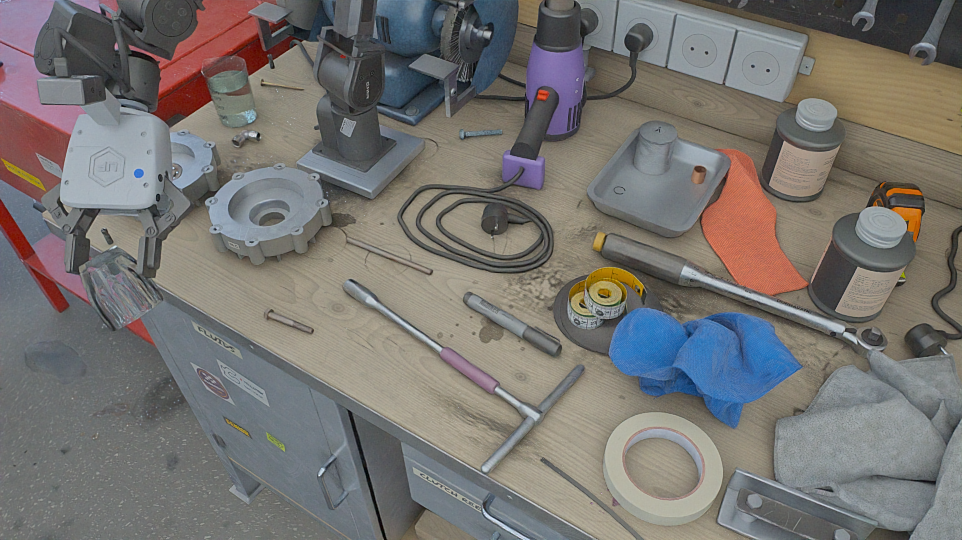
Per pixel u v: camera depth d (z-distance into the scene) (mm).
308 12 1176
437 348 832
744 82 1006
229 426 1341
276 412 1127
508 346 847
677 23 1005
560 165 1073
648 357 757
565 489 724
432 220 997
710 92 1094
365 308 891
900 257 794
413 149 1079
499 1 1033
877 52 924
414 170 1071
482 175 1061
